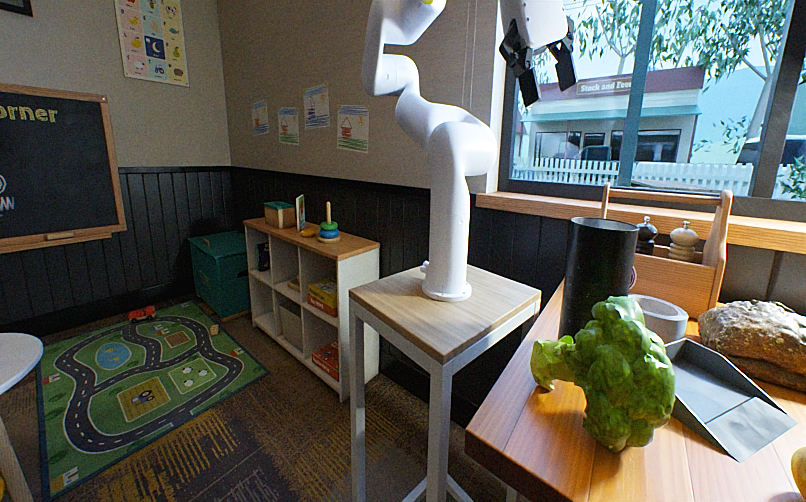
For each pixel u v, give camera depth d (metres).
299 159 2.117
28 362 0.967
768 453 0.382
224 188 2.877
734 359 0.523
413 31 0.728
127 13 2.206
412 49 1.393
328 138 1.876
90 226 2.173
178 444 1.344
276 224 1.918
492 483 1.220
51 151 1.987
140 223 2.416
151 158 2.420
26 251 1.974
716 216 0.718
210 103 2.699
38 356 1.003
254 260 2.181
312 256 1.746
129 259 2.388
